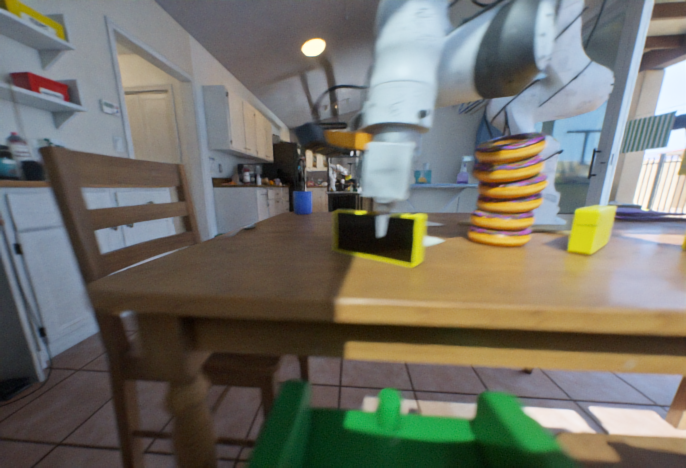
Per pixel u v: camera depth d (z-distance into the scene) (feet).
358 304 0.788
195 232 2.987
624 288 0.865
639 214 2.555
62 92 4.653
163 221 6.128
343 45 12.100
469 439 1.047
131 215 2.216
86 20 5.558
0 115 4.217
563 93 1.911
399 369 3.781
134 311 0.866
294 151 15.643
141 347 1.046
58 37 4.461
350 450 1.006
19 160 3.872
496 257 1.255
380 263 1.167
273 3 8.598
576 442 1.266
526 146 1.264
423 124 0.993
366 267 1.110
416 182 8.780
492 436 0.923
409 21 0.891
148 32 7.244
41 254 3.719
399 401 1.071
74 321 4.162
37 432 2.833
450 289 0.865
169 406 1.120
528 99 2.070
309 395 1.062
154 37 7.465
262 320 1.050
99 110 5.866
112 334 1.895
